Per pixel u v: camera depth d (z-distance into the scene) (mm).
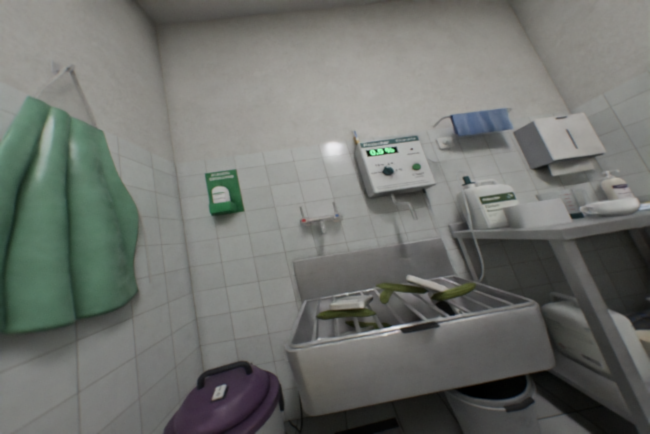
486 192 874
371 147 981
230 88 1181
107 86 804
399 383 532
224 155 1100
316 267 966
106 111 771
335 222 1042
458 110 1185
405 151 981
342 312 656
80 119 670
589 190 1106
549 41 1203
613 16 956
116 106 820
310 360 531
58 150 543
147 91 1023
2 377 398
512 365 546
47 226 481
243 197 1057
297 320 706
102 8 883
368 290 930
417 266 977
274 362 913
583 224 567
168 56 1215
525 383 672
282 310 956
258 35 1258
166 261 860
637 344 623
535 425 604
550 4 1157
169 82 1180
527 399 587
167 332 776
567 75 1166
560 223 645
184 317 875
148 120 976
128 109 876
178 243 955
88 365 528
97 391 532
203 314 945
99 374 545
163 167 991
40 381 443
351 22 1293
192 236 1013
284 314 952
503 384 761
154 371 689
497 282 1001
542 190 1100
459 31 1298
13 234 447
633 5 896
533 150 1083
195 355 879
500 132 1163
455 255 1023
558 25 1147
